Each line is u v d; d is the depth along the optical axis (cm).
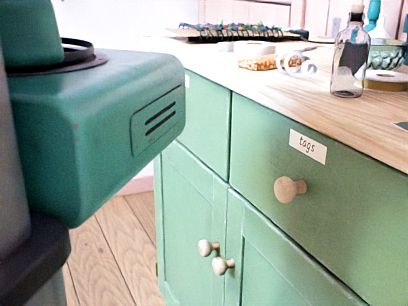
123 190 201.8
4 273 20.9
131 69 32.7
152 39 96.8
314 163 52.2
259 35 96.8
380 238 44.4
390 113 47.5
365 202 45.5
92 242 165.9
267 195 63.4
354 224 47.6
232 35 94.3
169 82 37.1
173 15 183.2
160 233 117.8
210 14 173.8
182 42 94.1
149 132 33.7
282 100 53.9
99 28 172.6
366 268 47.0
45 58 29.1
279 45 95.7
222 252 81.7
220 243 81.8
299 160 54.9
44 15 28.1
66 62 32.2
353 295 50.1
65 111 24.0
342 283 52.1
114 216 184.4
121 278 146.8
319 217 53.0
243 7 150.5
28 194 26.6
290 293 63.2
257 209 68.2
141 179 203.7
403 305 43.0
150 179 205.8
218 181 78.2
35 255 22.3
